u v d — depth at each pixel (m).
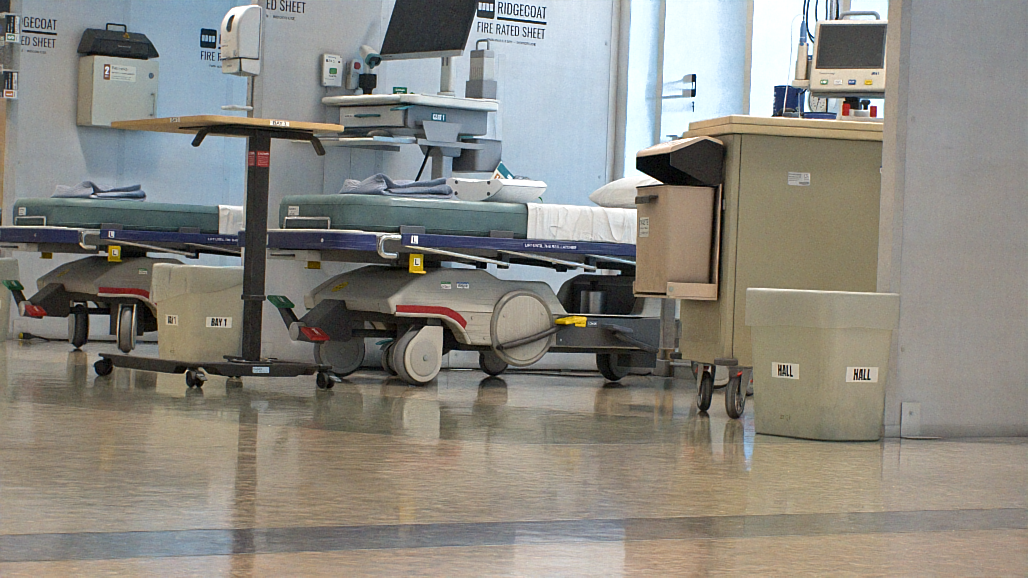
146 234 10.526
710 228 7.303
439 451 5.419
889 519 4.217
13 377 8.029
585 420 6.872
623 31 10.678
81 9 11.969
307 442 5.535
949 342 6.781
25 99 11.817
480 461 5.172
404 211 8.470
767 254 7.272
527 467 5.059
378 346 10.060
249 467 4.772
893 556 3.622
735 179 7.247
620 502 4.335
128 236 10.479
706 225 7.298
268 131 8.063
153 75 11.989
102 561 3.173
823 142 7.308
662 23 10.453
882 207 6.682
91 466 4.645
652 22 10.515
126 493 4.127
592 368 10.668
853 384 6.395
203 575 3.071
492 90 9.658
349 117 9.674
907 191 6.678
